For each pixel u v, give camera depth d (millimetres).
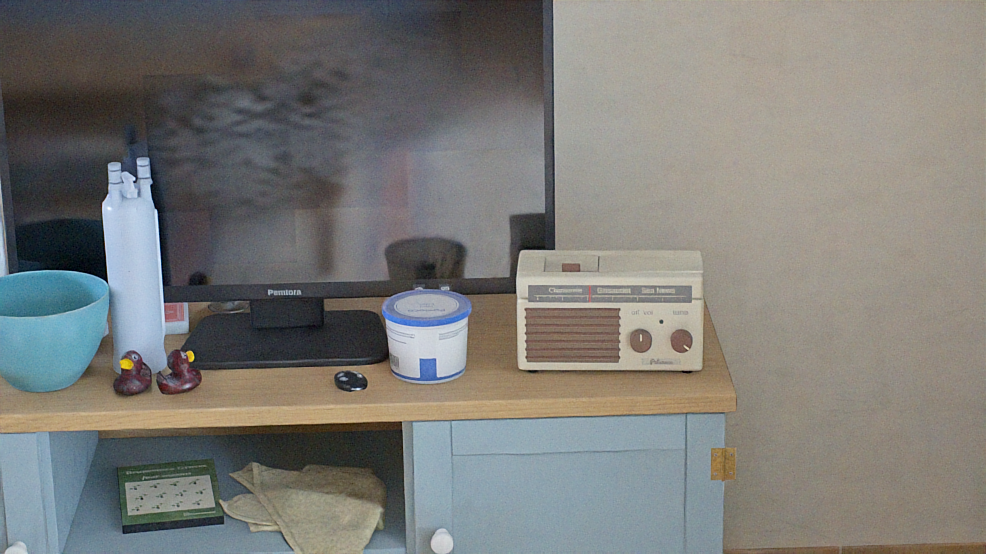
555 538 3021
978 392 3435
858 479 3477
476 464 2981
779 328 3390
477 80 3016
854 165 3308
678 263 3010
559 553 3029
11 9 2964
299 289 3106
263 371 3043
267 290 3105
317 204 3066
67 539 3077
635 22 3227
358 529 3044
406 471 2997
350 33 2989
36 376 2951
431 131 3037
